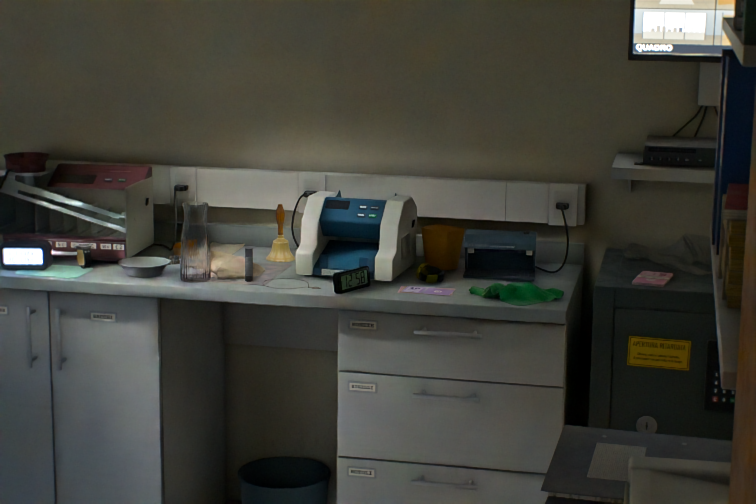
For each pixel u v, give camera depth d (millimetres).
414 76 3994
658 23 3729
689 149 3608
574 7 3865
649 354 3497
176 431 3882
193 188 4135
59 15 4180
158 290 3663
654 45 3749
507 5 3902
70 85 4215
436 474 3621
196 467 4065
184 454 3957
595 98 3900
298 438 4279
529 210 3948
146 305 3700
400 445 3627
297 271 3769
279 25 4047
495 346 3524
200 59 4116
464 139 3998
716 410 3469
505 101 3954
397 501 3658
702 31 3712
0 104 4274
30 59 4226
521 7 3895
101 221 3949
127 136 4208
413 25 3967
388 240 3728
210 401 4158
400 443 3626
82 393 3788
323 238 3827
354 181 4037
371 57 4009
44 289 3731
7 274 3761
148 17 4124
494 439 3571
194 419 4025
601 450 2554
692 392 3493
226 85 4114
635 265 3741
